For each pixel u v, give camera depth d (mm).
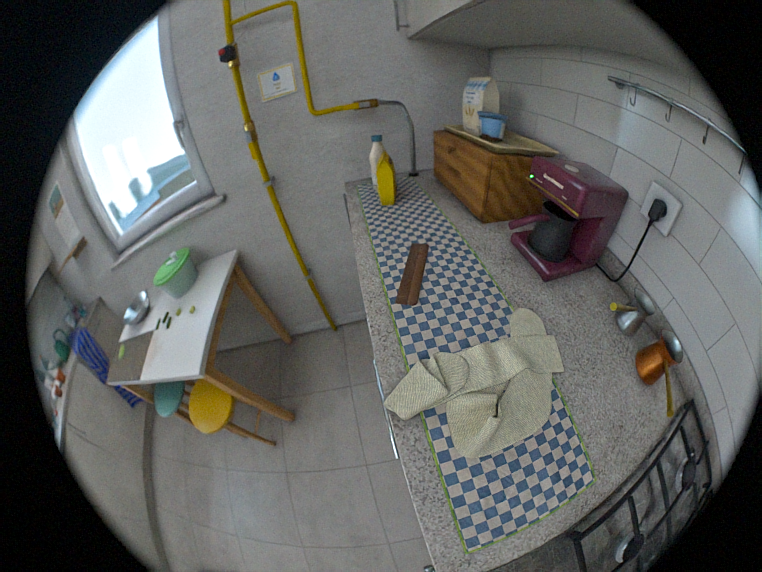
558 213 408
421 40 441
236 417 1041
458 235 532
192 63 242
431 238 529
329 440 992
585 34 121
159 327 591
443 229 551
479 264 462
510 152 430
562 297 391
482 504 190
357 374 1240
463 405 272
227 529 533
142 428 719
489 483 208
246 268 973
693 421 129
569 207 301
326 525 676
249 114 477
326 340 1396
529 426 247
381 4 305
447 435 260
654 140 174
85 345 398
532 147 507
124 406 630
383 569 509
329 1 259
